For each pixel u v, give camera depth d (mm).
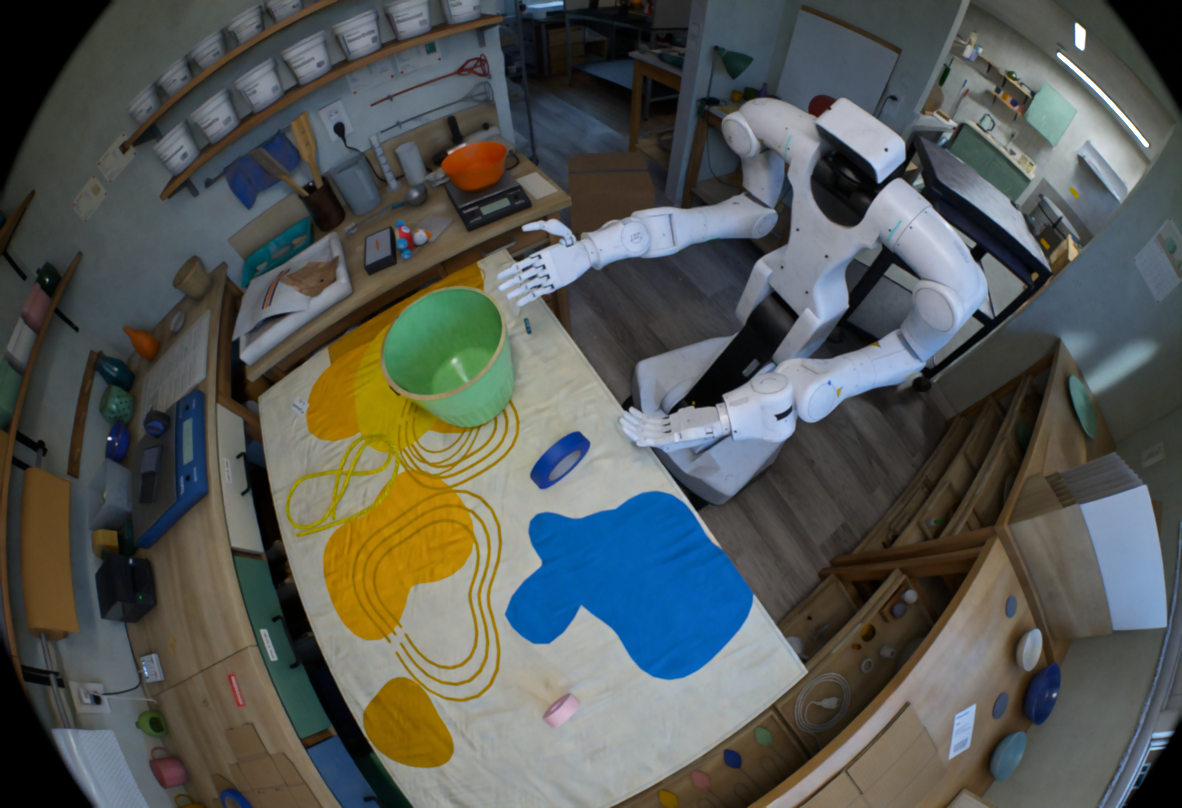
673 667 588
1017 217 872
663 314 1829
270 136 665
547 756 512
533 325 867
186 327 726
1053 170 1658
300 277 823
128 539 415
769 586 1332
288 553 631
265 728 360
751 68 1393
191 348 676
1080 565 353
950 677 441
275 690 420
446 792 459
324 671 954
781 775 647
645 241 668
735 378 967
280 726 371
